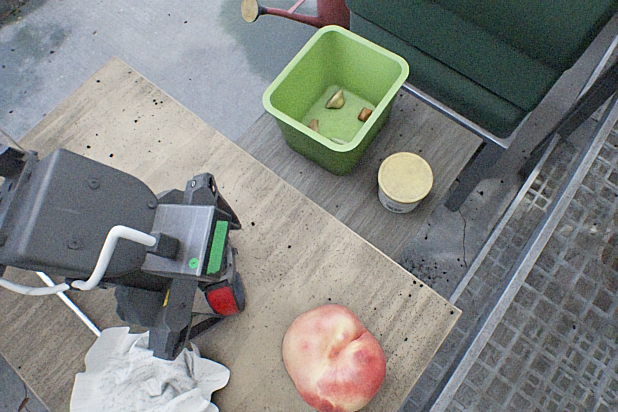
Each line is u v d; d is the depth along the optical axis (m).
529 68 0.629
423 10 0.679
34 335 0.409
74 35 1.505
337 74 0.809
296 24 1.489
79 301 0.421
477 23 0.621
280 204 0.455
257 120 0.820
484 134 0.829
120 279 0.282
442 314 0.407
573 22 0.517
